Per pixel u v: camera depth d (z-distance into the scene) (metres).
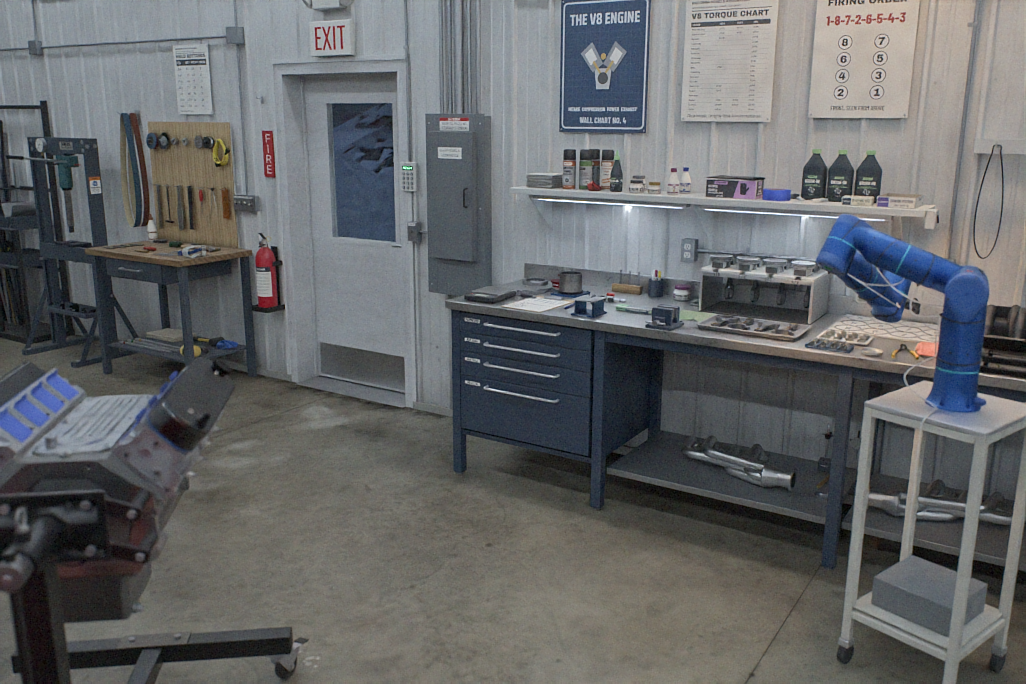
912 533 3.197
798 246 4.219
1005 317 3.592
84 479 2.137
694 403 4.678
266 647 2.885
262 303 6.051
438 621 3.312
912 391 2.775
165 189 6.539
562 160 4.805
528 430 4.363
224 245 6.317
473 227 5.029
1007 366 3.305
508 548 3.873
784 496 3.927
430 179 5.111
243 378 6.344
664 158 4.498
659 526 4.087
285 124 5.838
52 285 7.015
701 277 4.165
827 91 4.003
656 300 4.457
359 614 3.356
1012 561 2.924
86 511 2.033
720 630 3.263
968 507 2.648
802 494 3.949
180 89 6.277
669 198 4.220
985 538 3.544
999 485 3.968
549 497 4.392
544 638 3.208
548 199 4.593
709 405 4.635
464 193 4.967
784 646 3.166
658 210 4.571
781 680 2.975
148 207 6.680
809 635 3.234
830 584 3.587
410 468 4.744
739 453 4.353
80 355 6.926
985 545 3.486
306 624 3.289
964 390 2.758
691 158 4.423
